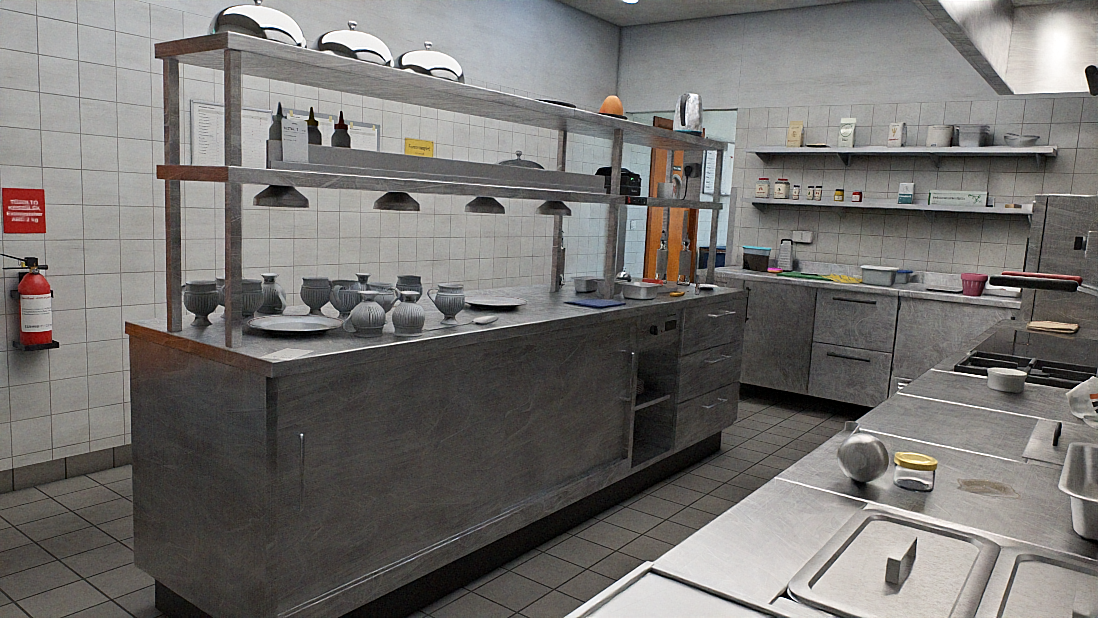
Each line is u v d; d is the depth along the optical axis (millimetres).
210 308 2253
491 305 2858
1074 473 1103
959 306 4474
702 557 917
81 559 2666
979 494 1179
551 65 5751
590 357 3062
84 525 2929
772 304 5146
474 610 2468
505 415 2669
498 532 2669
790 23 5588
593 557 2883
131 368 2272
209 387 2015
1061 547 997
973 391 1905
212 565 2076
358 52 2248
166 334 2131
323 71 2134
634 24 6316
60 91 3173
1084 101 4582
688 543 953
